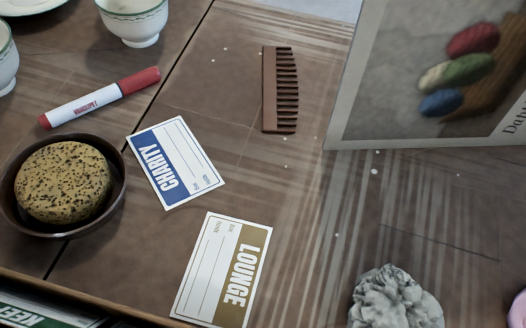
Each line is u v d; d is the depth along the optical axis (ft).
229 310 1.177
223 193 1.387
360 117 1.362
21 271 1.220
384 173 1.454
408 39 1.115
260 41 1.802
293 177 1.431
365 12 1.039
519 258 1.299
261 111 1.587
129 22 1.585
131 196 1.368
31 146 1.355
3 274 1.092
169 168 1.427
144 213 1.336
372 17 1.052
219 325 1.154
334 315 1.185
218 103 1.601
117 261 1.247
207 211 1.349
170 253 1.267
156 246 1.277
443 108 1.350
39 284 1.078
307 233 1.319
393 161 1.483
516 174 1.472
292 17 1.898
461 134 1.468
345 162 1.473
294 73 1.685
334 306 1.198
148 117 1.551
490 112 1.380
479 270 1.273
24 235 1.281
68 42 1.755
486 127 1.444
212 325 1.153
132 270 1.234
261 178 1.424
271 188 1.404
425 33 1.103
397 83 1.246
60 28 1.801
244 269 1.243
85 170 1.272
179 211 1.345
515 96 1.323
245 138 1.515
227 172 1.432
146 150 1.464
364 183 1.428
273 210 1.359
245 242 1.290
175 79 1.661
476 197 1.414
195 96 1.616
